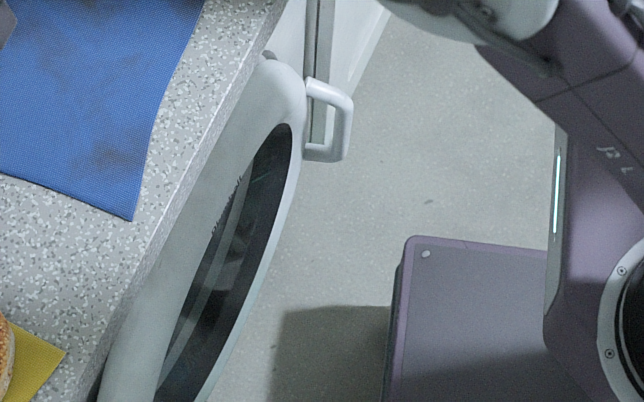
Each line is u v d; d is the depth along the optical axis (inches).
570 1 22.76
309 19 62.91
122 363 50.75
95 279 39.02
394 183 80.00
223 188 51.34
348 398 75.02
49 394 37.70
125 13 42.30
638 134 25.30
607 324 33.82
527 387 65.49
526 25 22.97
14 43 41.82
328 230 78.76
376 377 75.52
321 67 66.22
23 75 41.40
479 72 82.95
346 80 71.63
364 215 79.18
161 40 41.96
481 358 65.99
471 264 67.82
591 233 34.81
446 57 83.28
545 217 79.44
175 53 41.80
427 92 82.33
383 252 78.34
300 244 78.39
